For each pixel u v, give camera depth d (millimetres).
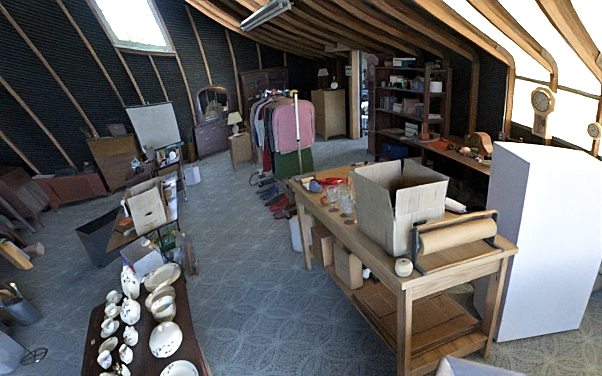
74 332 2897
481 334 2578
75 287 3486
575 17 1871
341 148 6331
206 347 2739
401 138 4863
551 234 2226
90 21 4935
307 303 3091
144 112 5513
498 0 2062
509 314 2634
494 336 2822
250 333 2845
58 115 5272
